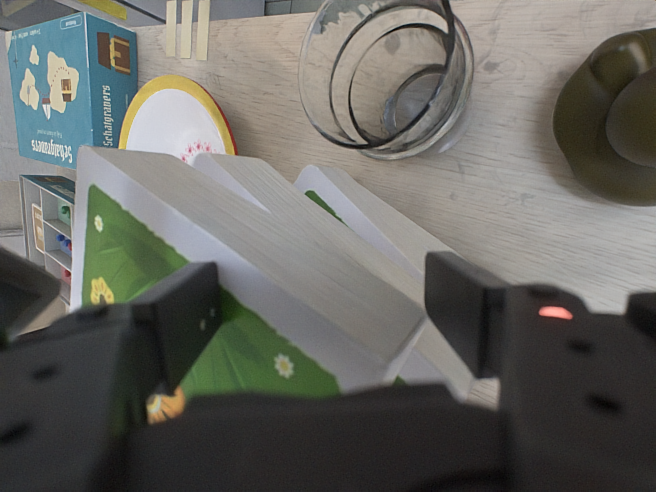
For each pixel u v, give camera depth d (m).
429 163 0.250
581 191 0.203
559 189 0.209
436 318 0.094
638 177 0.160
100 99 0.400
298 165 0.315
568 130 0.172
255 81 0.328
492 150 0.226
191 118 0.360
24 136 0.518
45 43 0.431
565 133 0.173
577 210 0.206
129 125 0.378
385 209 0.254
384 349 0.078
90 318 0.055
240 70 0.336
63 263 0.524
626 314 0.055
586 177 0.176
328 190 0.211
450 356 0.119
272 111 0.322
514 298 0.057
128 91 0.424
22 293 0.069
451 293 0.082
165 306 0.068
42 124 0.475
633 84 0.134
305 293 0.089
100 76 0.394
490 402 0.252
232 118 0.352
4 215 1.449
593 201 0.201
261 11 1.155
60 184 0.542
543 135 0.209
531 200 0.218
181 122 0.372
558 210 0.211
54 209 0.545
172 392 0.069
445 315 0.087
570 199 0.207
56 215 0.550
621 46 0.147
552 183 0.211
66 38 0.399
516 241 0.226
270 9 1.171
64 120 0.435
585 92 0.164
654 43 0.148
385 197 0.273
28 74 0.474
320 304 0.086
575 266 0.211
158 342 0.067
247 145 0.346
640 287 0.195
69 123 0.428
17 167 1.255
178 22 0.908
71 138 0.432
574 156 0.174
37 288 0.077
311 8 1.084
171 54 0.388
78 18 0.377
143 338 0.062
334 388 0.084
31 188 0.567
